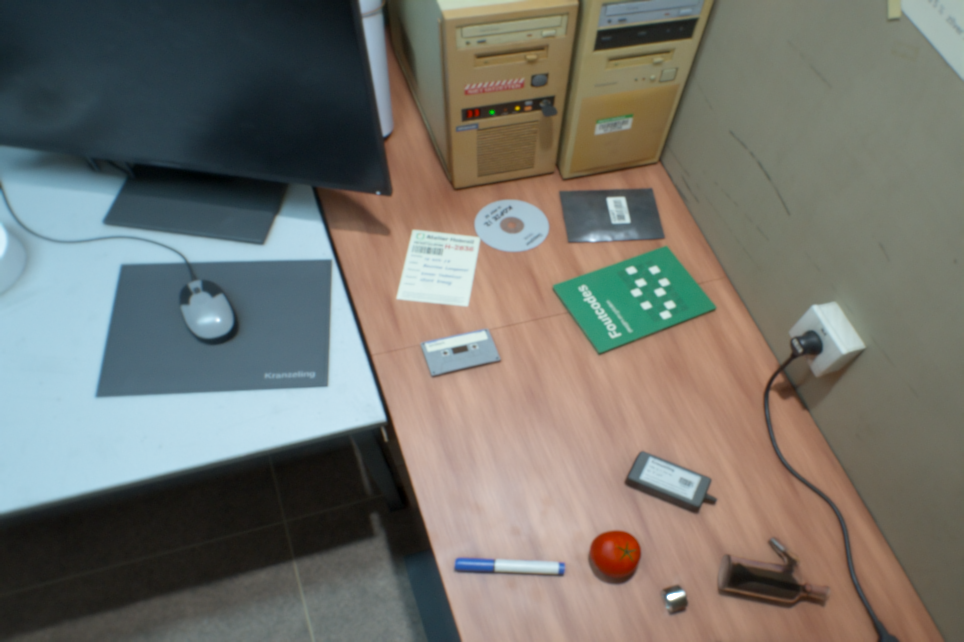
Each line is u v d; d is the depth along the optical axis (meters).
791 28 0.900
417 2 1.065
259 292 1.096
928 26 0.708
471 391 1.078
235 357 1.042
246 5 0.774
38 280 1.069
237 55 0.841
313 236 1.158
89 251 1.102
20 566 1.528
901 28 0.742
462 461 1.025
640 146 1.259
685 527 1.014
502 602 0.941
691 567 0.989
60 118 0.969
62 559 1.544
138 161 1.043
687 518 1.021
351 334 1.082
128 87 0.904
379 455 1.295
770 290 1.124
